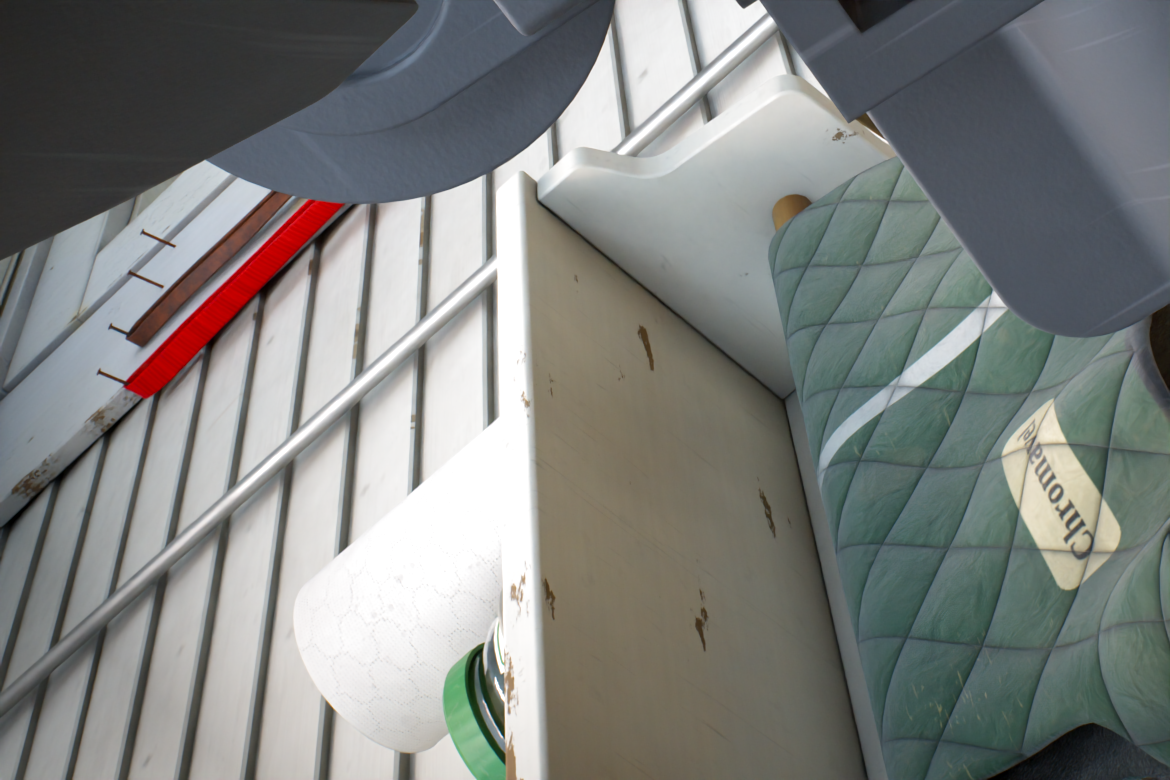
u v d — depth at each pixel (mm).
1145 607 635
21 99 130
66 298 2252
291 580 1460
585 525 828
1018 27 229
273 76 152
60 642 1630
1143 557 646
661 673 792
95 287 2200
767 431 1056
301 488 1553
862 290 915
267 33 145
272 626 1442
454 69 208
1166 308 832
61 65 130
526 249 975
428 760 1177
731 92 1462
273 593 1470
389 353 1535
